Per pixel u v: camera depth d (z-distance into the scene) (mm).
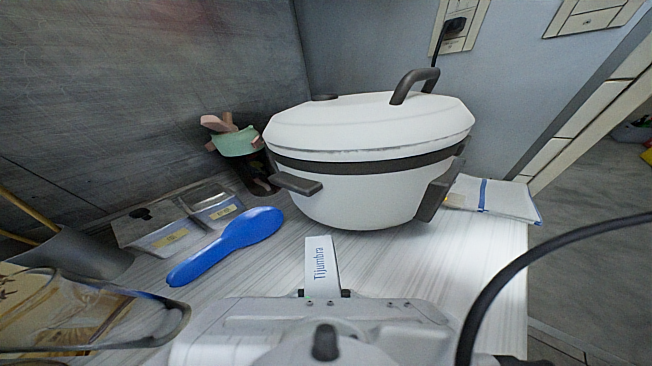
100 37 239
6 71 205
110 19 239
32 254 208
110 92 265
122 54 258
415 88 376
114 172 304
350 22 363
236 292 240
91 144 273
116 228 285
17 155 232
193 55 313
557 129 297
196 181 406
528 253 91
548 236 1018
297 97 507
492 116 335
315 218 302
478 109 340
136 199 341
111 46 248
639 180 1349
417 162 179
